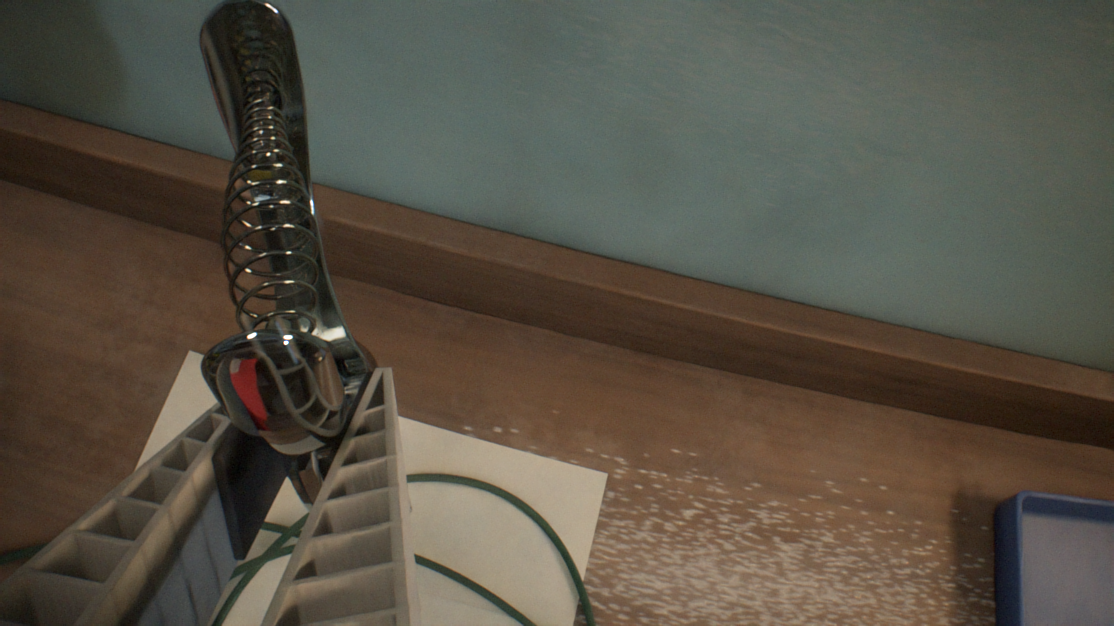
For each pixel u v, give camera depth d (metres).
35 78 0.334
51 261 0.366
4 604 0.101
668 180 0.317
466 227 0.359
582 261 0.360
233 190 0.156
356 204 0.355
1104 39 0.234
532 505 0.352
